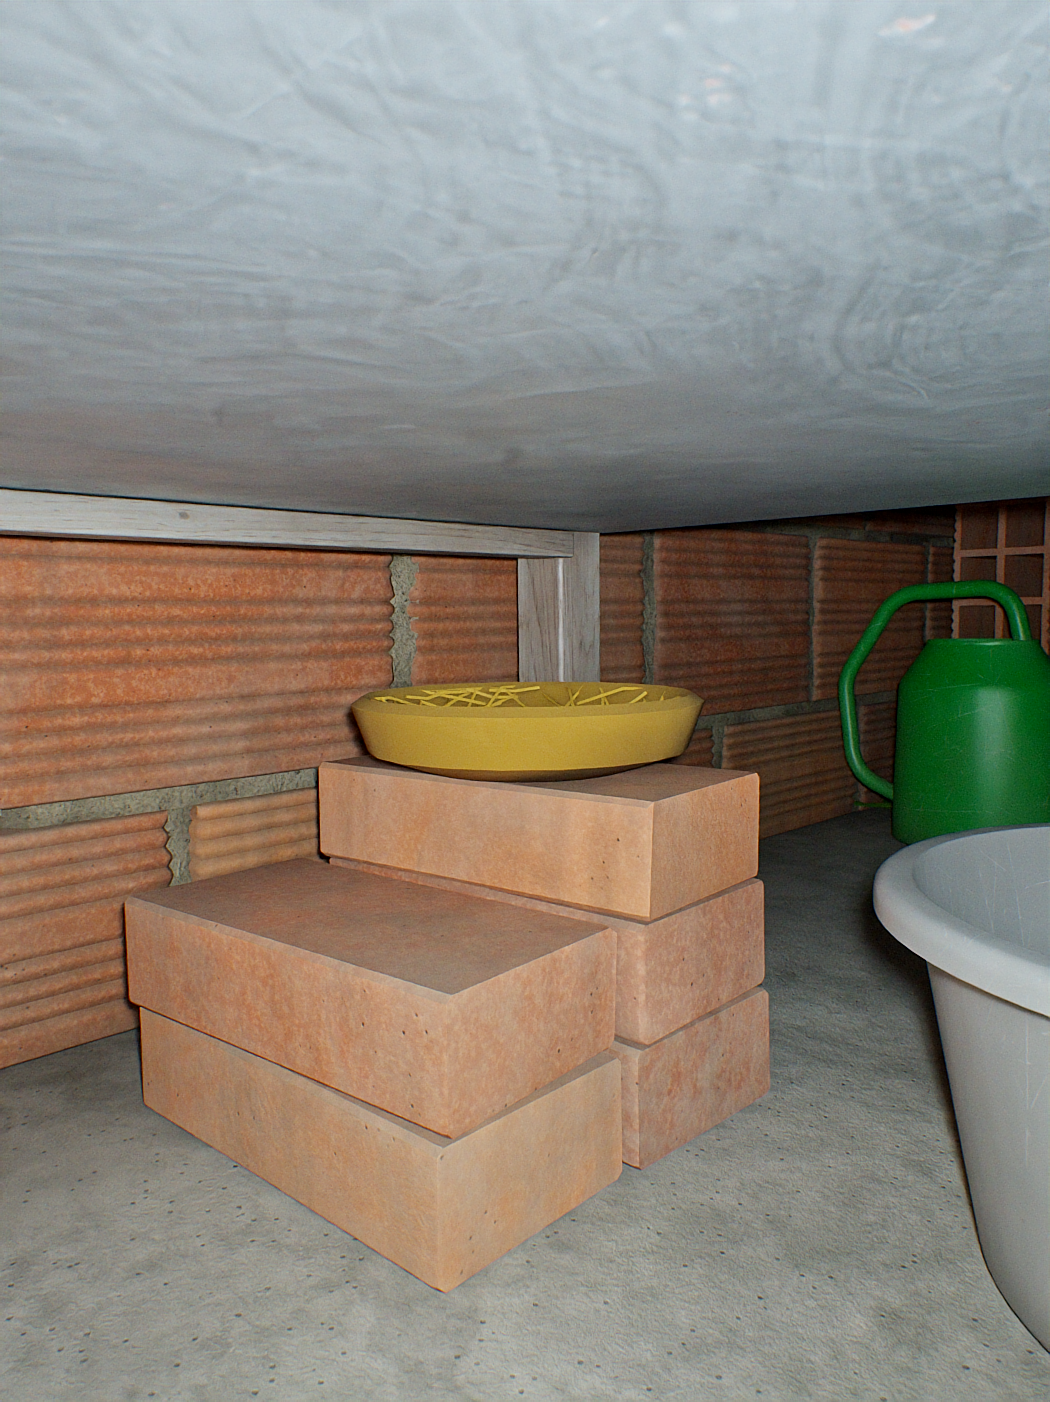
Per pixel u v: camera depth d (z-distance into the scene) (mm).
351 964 460
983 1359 392
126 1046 676
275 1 111
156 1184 512
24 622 640
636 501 608
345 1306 421
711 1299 423
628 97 132
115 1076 632
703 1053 549
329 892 579
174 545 702
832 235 181
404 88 129
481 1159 438
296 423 350
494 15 114
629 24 116
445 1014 421
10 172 153
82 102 133
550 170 153
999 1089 378
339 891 580
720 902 563
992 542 1469
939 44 122
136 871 697
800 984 771
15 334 240
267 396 307
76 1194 505
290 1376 384
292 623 771
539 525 766
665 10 114
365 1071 454
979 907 511
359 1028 455
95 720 670
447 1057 422
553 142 144
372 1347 398
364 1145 451
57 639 653
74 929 668
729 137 143
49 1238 470
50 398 309
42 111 135
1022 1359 392
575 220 172
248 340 245
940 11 115
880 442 406
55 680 652
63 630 654
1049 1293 377
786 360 270
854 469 483
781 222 175
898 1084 610
